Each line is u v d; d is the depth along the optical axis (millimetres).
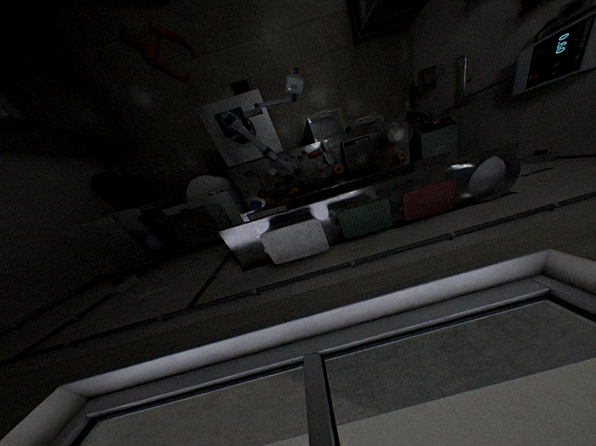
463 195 799
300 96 1927
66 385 492
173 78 1745
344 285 552
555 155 1057
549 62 977
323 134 1681
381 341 473
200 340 501
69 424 476
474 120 1547
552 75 981
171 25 1583
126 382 517
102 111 1648
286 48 1738
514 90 1154
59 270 1368
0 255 1144
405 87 1999
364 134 1401
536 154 1111
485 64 1328
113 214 1124
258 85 1844
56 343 711
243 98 1221
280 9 1613
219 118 1089
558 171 909
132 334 624
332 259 720
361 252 708
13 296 1131
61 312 1015
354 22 1616
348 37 1752
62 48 1573
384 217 712
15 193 1308
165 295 842
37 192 1421
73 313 952
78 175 1742
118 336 637
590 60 869
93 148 1695
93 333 704
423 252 596
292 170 1075
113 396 517
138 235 1227
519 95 1220
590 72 933
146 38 1602
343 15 1677
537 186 817
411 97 2050
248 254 846
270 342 507
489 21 1218
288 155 1408
